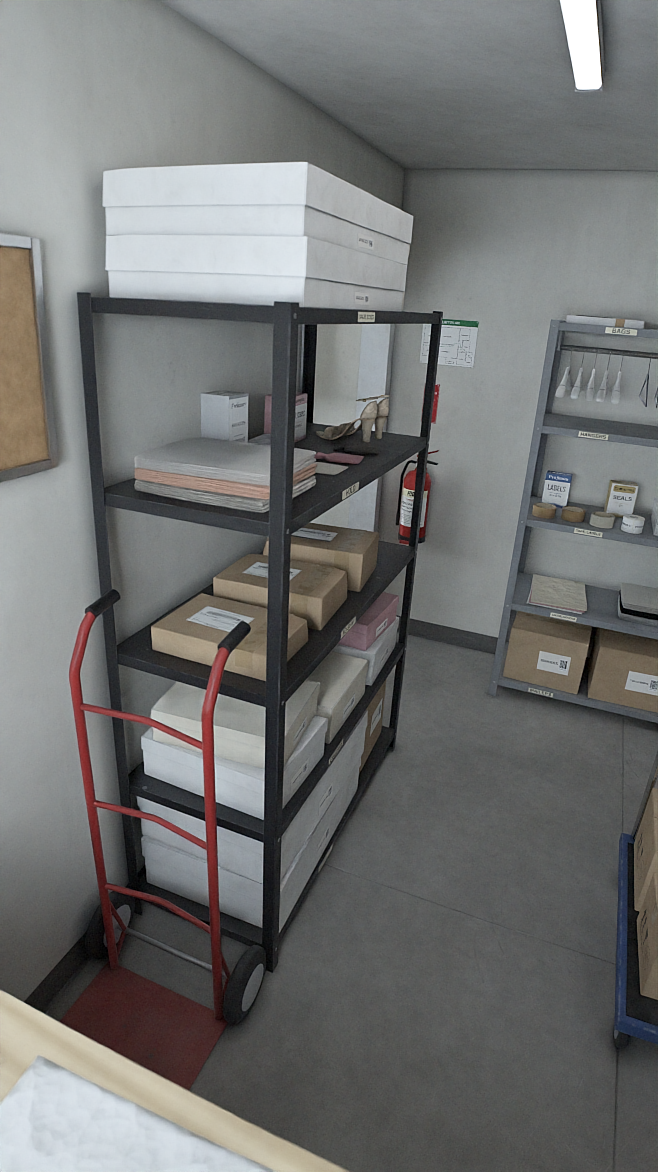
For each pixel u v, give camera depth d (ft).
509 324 10.374
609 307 9.756
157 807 6.266
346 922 6.789
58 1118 2.511
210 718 4.431
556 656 10.507
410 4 4.497
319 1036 5.663
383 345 10.948
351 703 7.283
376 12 4.664
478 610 12.251
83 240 4.476
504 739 9.914
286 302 3.924
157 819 5.160
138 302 4.314
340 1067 5.424
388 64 5.711
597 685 10.388
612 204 9.279
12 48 3.638
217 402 5.754
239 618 5.737
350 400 11.806
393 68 5.803
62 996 5.840
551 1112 5.147
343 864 7.514
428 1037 5.701
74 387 4.692
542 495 10.550
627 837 7.367
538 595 10.515
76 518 4.983
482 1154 4.849
